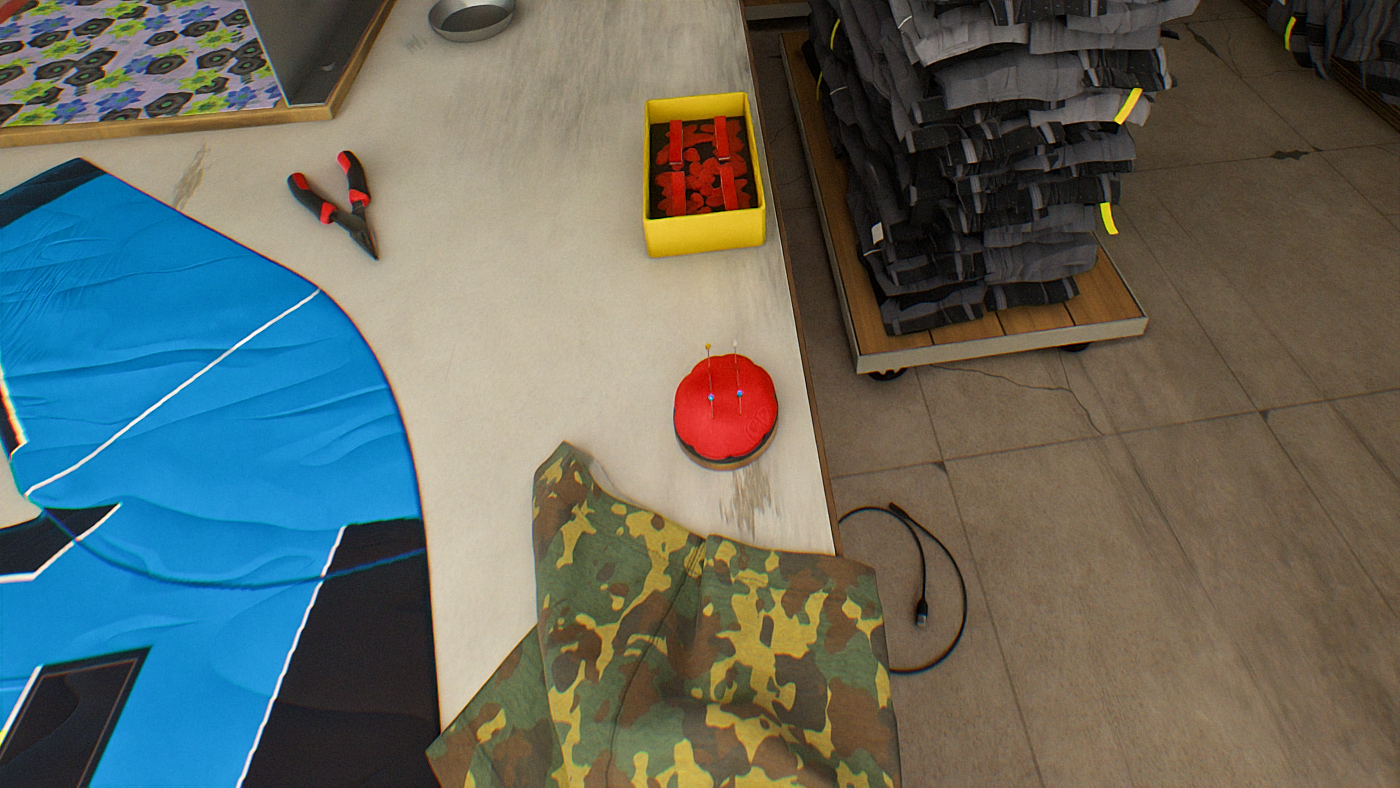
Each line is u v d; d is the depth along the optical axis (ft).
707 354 2.066
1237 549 3.726
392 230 2.412
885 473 4.006
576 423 1.907
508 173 2.624
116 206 2.468
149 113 2.771
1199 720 3.195
